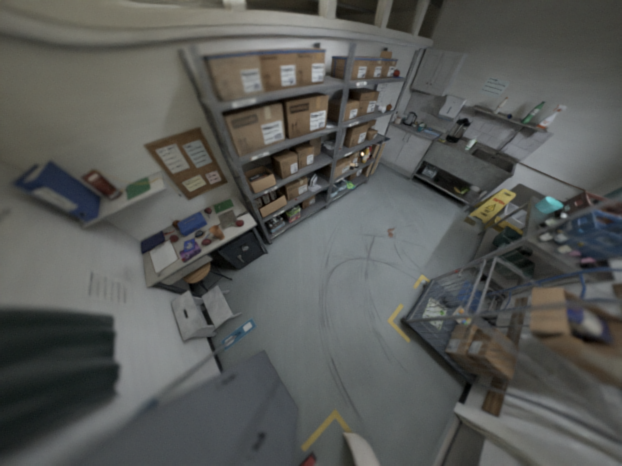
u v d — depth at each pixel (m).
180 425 0.354
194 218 1.399
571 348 0.621
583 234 1.047
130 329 0.780
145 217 1.257
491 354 0.960
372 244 2.195
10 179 0.594
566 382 0.781
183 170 1.233
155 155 1.034
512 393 0.924
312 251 2.118
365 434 1.071
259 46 1.007
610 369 0.463
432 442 1.019
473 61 1.887
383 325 1.578
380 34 1.497
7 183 0.579
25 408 0.335
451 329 1.394
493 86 1.873
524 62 1.570
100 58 0.609
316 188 2.097
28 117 0.583
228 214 1.525
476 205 2.647
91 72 0.616
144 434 0.276
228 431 0.473
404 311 1.659
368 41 1.485
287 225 2.215
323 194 2.632
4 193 0.555
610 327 0.676
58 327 0.446
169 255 1.248
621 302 0.375
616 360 0.442
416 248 2.159
